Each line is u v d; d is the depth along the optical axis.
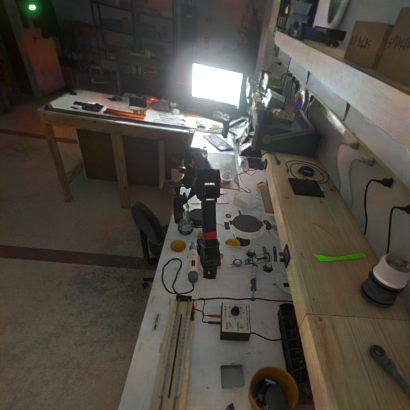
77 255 2.454
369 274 0.725
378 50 0.673
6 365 1.699
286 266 0.848
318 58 0.900
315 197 1.117
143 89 5.985
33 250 2.418
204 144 2.409
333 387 0.537
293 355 0.963
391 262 0.665
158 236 1.624
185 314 1.069
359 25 0.767
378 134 0.973
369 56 0.705
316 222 0.976
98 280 2.285
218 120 2.933
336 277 0.777
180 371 0.889
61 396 1.618
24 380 1.652
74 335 1.903
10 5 4.498
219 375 0.925
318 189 1.152
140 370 0.896
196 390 0.877
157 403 0.821
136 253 2.587
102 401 1.630
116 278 2.330
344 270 0.805
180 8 7.018
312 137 1.361
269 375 0.854
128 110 2.775
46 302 2.059
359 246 0.908
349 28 1.292
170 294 1.145
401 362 0.602
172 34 7.338
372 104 0.553
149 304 1.092
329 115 1.375
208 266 1.200
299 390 0.880
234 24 7.248
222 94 2.809
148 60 5.540
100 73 7.155
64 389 1.647
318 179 1.253
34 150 3.743
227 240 1.399
